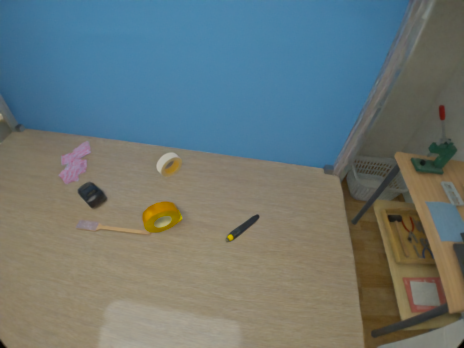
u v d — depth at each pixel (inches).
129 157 48.76
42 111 48.56
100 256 35.18
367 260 71.72
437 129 71.10
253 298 32.61
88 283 32.43
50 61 39.28
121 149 50.15
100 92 43.10
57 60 39.01
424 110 75.87
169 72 38.44
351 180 86.90
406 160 56.33
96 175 45.29
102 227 38.00
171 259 35.64
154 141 50.59
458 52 59.96
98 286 32.30
